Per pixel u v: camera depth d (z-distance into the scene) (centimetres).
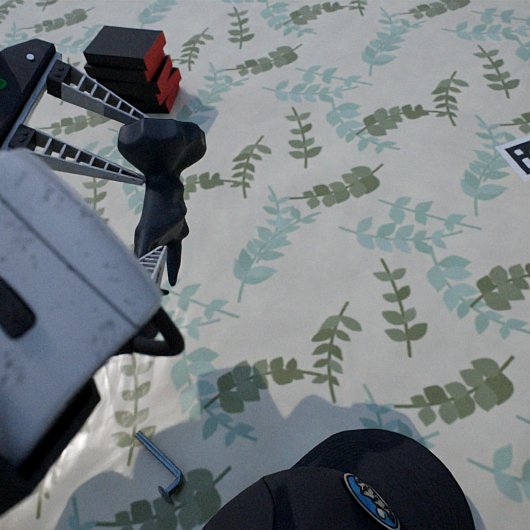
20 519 57.8
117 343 17.1
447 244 70.9
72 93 47.3
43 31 111.0
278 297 69.4
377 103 87.6
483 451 56.2
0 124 43.4
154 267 32.2
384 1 103.2
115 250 17.3
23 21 114.1
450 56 92.0
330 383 62.2
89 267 16.8
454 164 78.5
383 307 66.9
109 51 85.2
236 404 62.1
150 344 23.8
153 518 56.3
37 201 16.5
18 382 16.8
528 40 91.9
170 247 49.3
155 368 65.8
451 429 57.8
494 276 67.5
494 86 86.6
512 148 78.8
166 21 108.0
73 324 16.8
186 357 66.1
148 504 57.1
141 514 56.6
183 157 47.1
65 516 57.4
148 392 64.2
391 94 88.4
